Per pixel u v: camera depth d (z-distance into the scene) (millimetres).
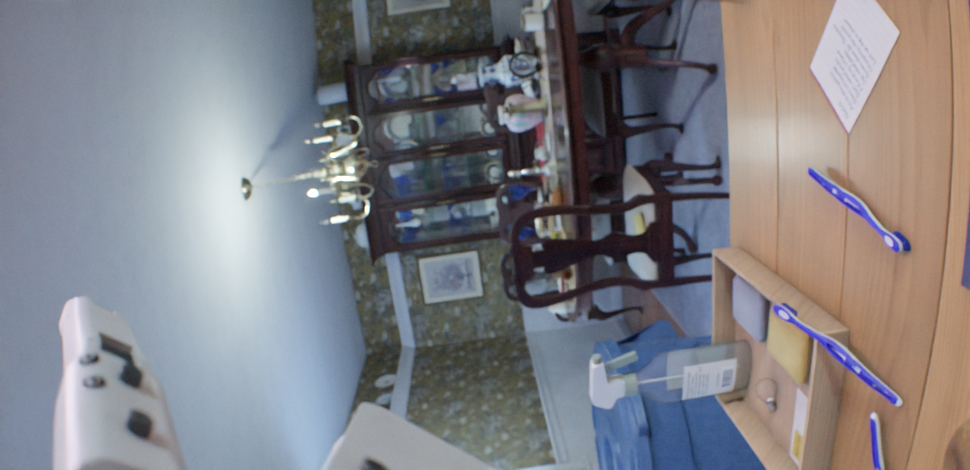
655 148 3860
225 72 2557
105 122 1498
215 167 2461
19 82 1003
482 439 4117
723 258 907
